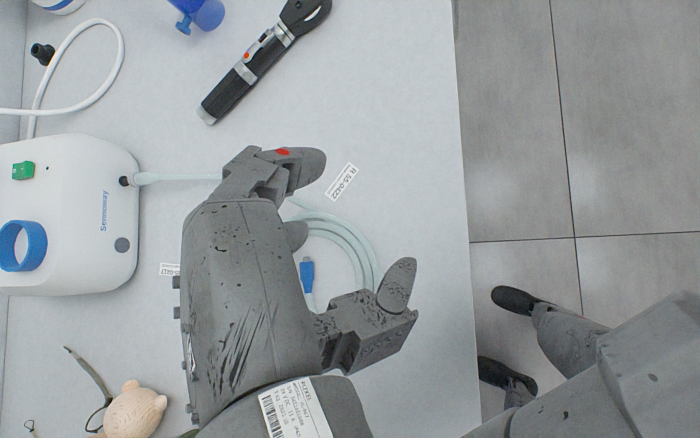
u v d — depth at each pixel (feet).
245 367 0.338
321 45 1.188
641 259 3.344
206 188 1.269
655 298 3.285
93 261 1.133
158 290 1.289
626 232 3.398
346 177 1.117
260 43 1.166
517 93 3.799
